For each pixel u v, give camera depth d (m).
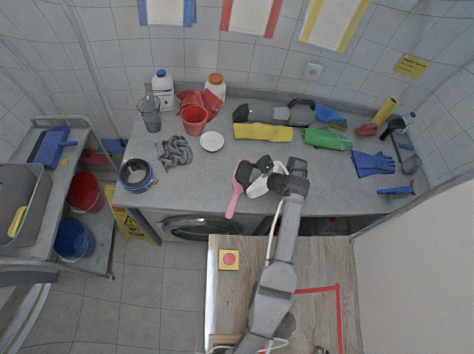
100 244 1.317
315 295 0.729
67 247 1.189
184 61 0.931
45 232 0.734
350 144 0.999
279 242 0.478
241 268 0.757
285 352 0.613
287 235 0.484
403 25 0.704
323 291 0.738
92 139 1.401
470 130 0.800
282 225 0.500
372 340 0.598
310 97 1.081
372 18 0.696
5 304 1.016
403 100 1.059
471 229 0.383
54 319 1.145
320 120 1.071
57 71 0.888
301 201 0.520
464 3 0.656
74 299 1.225
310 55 0.892
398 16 0.678
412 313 0.482
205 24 0.777
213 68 0.970
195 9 0.434
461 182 0.401
